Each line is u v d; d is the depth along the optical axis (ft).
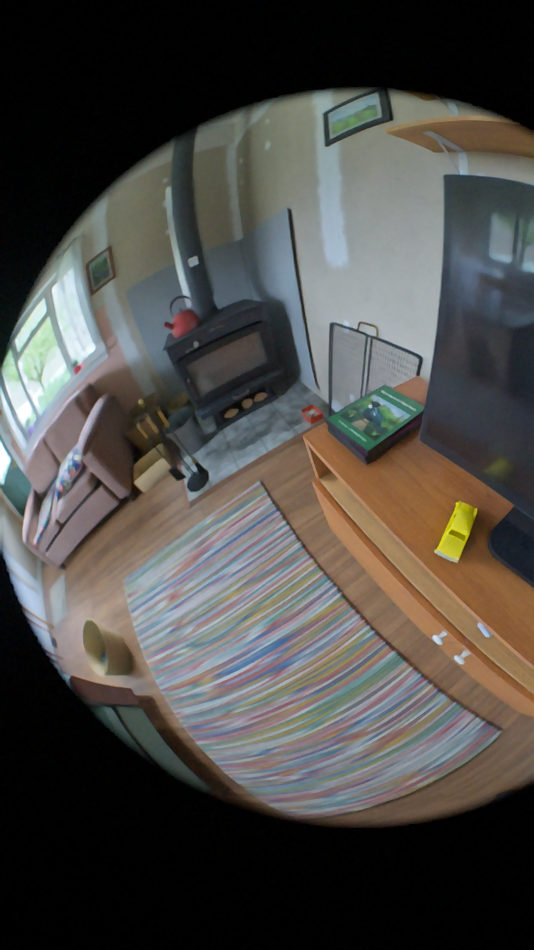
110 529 2.985
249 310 3.343
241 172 1.742
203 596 2.459
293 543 3.053
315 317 3.467
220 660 1.870
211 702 1.362
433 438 1.285
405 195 1.078
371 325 2.520
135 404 4.456
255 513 3.366
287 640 2.184
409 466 1.518
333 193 1.462
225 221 2.996
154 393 4.619
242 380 4.067
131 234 1.367
